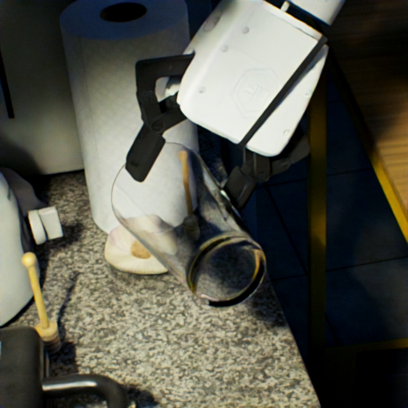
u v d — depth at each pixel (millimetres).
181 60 698
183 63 699
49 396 711
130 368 830
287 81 705
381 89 1177
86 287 927
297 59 708
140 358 840
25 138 1044
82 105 916
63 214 1033
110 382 710
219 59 686
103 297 912
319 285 1728
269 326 862
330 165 2645
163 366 829
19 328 743
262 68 701
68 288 927
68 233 1003
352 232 2383
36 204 1022
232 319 874
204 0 1587
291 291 2212
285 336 850
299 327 2109
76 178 1091
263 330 858
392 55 1252
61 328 880
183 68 701
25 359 714
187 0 1581
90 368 834
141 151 713
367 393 1629
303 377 807
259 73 700
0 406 674
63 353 852
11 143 1044
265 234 2401
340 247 2336
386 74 1209
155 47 866
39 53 990
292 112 726
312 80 722
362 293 2188
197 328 867
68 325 883
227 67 690
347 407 1709
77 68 891
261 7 684
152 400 797
